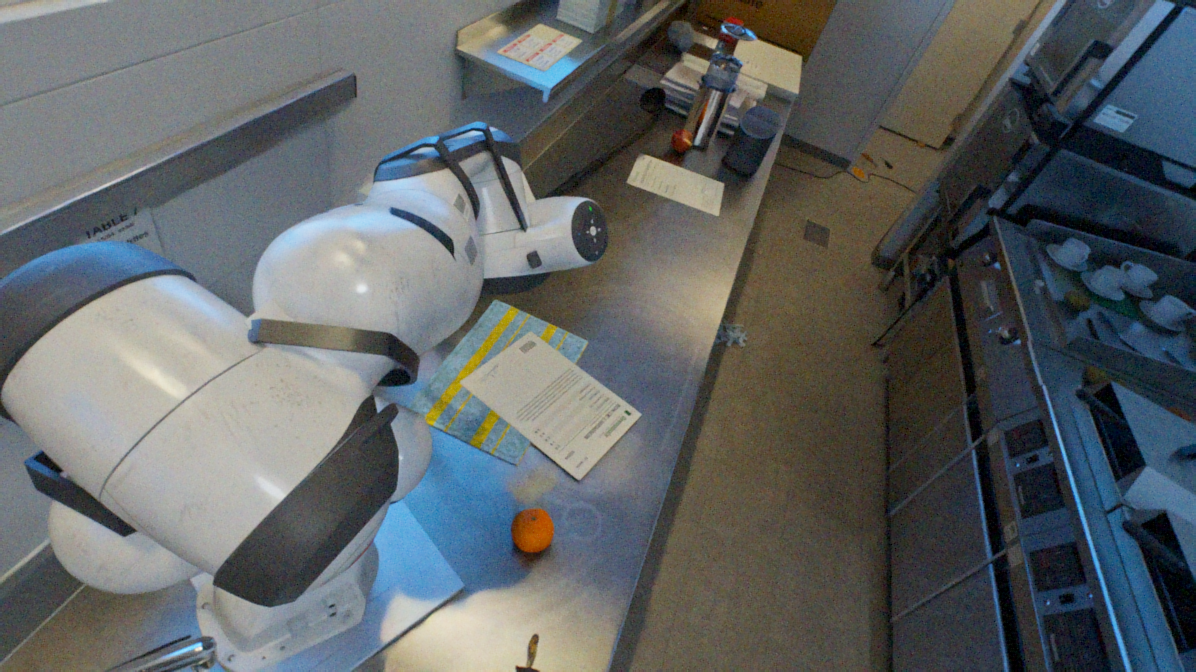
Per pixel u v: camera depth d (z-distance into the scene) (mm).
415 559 901
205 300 318
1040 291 2116
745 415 2544
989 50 4871
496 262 638
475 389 1155
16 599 697
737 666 1818
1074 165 2226
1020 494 1570
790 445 2490
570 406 1185
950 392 2143
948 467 1941
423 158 470
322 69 822
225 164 735
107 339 278
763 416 2567
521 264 651
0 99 492
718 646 1845
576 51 1259
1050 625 1310
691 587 1954
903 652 1763
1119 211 2267
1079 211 2311
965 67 4979
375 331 322
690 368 1353
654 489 1108
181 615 793
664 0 1698
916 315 2719
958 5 4782
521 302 1364
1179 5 1909
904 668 1727
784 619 1959
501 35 1217
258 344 318
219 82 677
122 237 631
